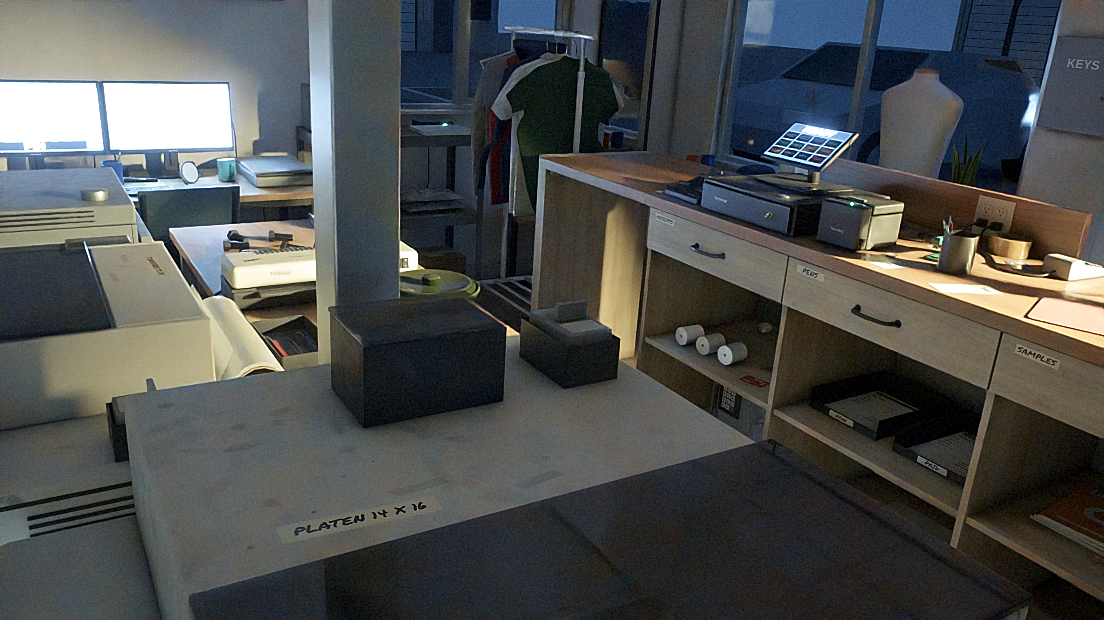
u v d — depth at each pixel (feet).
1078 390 6.004
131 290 4.257
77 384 3.749
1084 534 6.656
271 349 5.675
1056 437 7.366
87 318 4.968
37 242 6.603
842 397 9.046
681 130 18.389
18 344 3.581
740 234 8.639
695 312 10.767
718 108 17.458
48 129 12.151
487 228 17.072
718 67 17.201
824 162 8.550
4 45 12.130
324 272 3.348
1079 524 6.790
